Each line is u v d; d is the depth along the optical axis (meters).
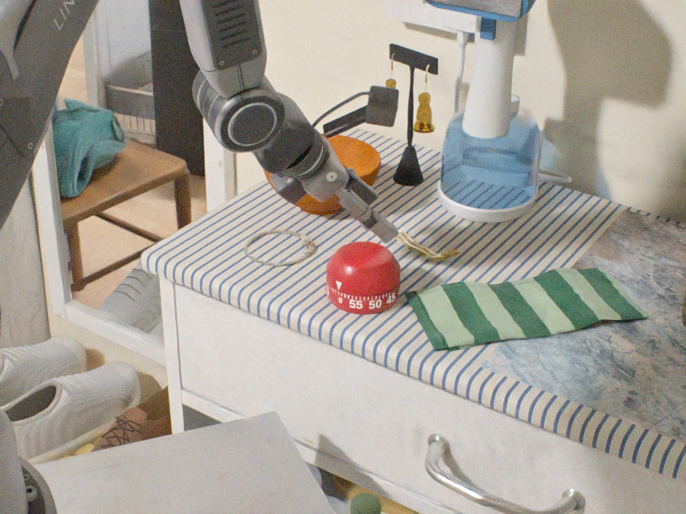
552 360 0.865
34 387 1.572
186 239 1.026
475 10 0.937
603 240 1.044
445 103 1.219
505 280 0.975
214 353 1.034
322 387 0.968
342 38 1.261
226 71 0.759
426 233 1.048
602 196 1.156
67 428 1.568
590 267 0.997
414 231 1.051
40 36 0.482
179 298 1.028
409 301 0.928
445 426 0.903
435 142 1.250
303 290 0.951
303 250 1.013
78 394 1.580
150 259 0.998
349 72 1.276
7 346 1.881
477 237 1.044
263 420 0.940
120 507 0.837
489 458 0.890
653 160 1.103
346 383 0.948
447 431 0.904
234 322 0.998
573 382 0.840
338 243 1.026
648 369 0.857
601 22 1.071
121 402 1.651
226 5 0.720
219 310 1.002
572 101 1.128
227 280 0.963
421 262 0.999
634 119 1.096
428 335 0.891
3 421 0.481
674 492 0.797
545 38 1.114
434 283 0.967
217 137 0.794
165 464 0.885
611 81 1.093
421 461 0.937
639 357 0.871
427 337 0.892
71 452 1.591
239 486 0.865
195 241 1.023
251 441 0.914
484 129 1.031
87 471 0.873
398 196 1.116
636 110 1.090
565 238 1.047
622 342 0.890
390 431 0.943
